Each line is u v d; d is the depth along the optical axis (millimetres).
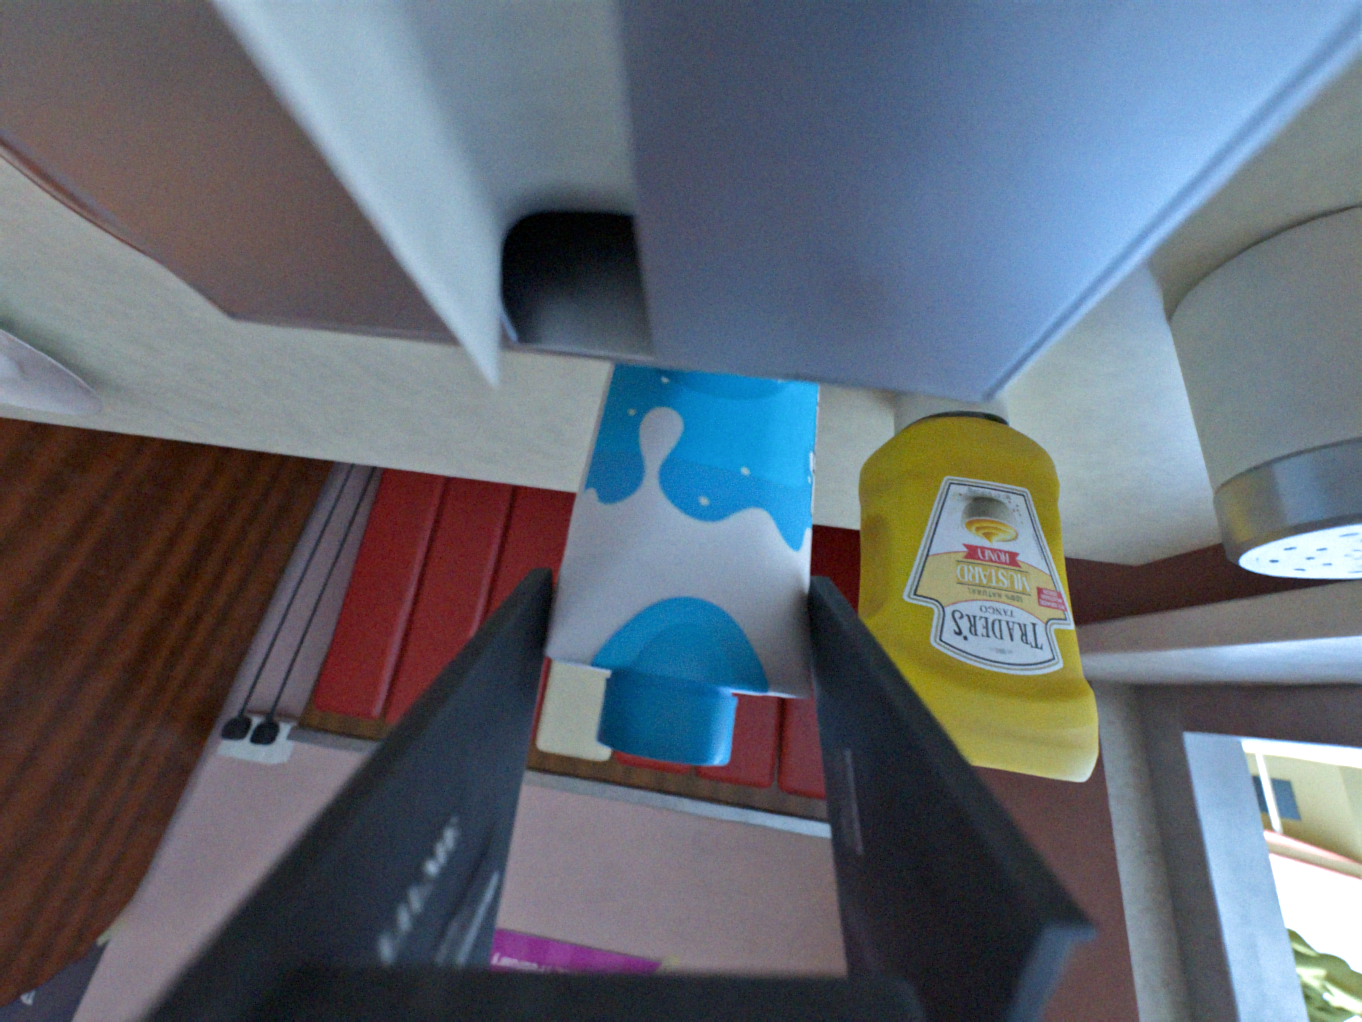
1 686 595
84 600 663
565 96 54
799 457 114
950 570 146
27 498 596
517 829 823
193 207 54
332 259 59
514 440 296
